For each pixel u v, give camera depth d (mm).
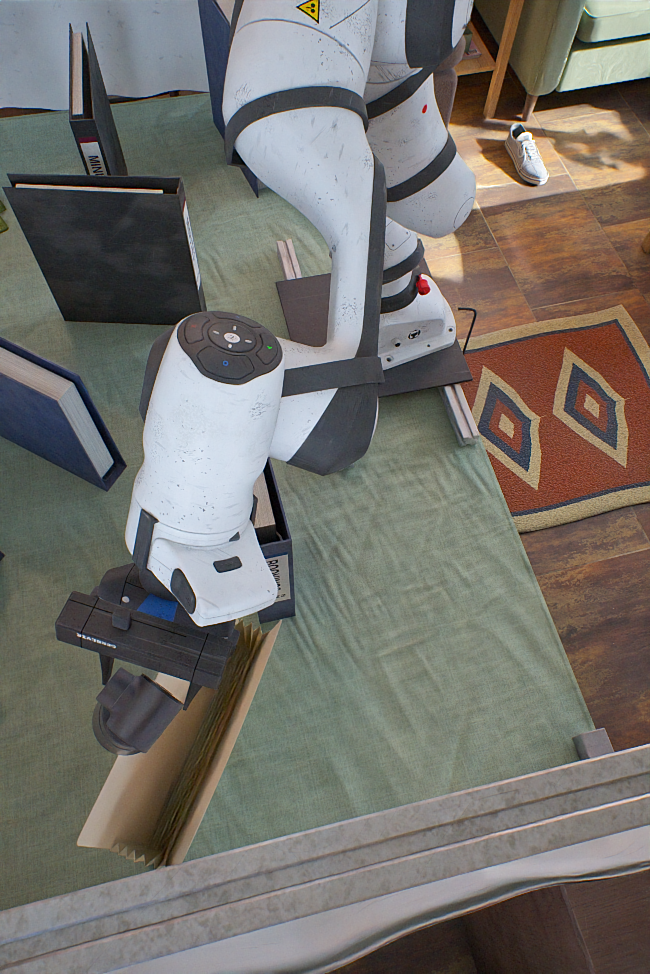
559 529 1987
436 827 394
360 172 535
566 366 2244
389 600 1063
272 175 553
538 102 2858
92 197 1047
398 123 816
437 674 1013
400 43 617
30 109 2789
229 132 541
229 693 991
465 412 1185
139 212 1068
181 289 1214
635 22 2461
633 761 411
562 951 926
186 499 468
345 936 449
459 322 2328
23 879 889
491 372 2227
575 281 2418
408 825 393
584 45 2540
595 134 2772
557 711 992
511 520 1128
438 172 873
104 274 1189
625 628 1858
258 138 529
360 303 544
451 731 977
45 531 1107
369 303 546
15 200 1057
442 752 964
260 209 1443
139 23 1467
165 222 1084
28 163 1494
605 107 2848
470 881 471
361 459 1175
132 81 1568
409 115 811
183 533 479
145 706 596
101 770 948
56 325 1296
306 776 948
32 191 1041
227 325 452
